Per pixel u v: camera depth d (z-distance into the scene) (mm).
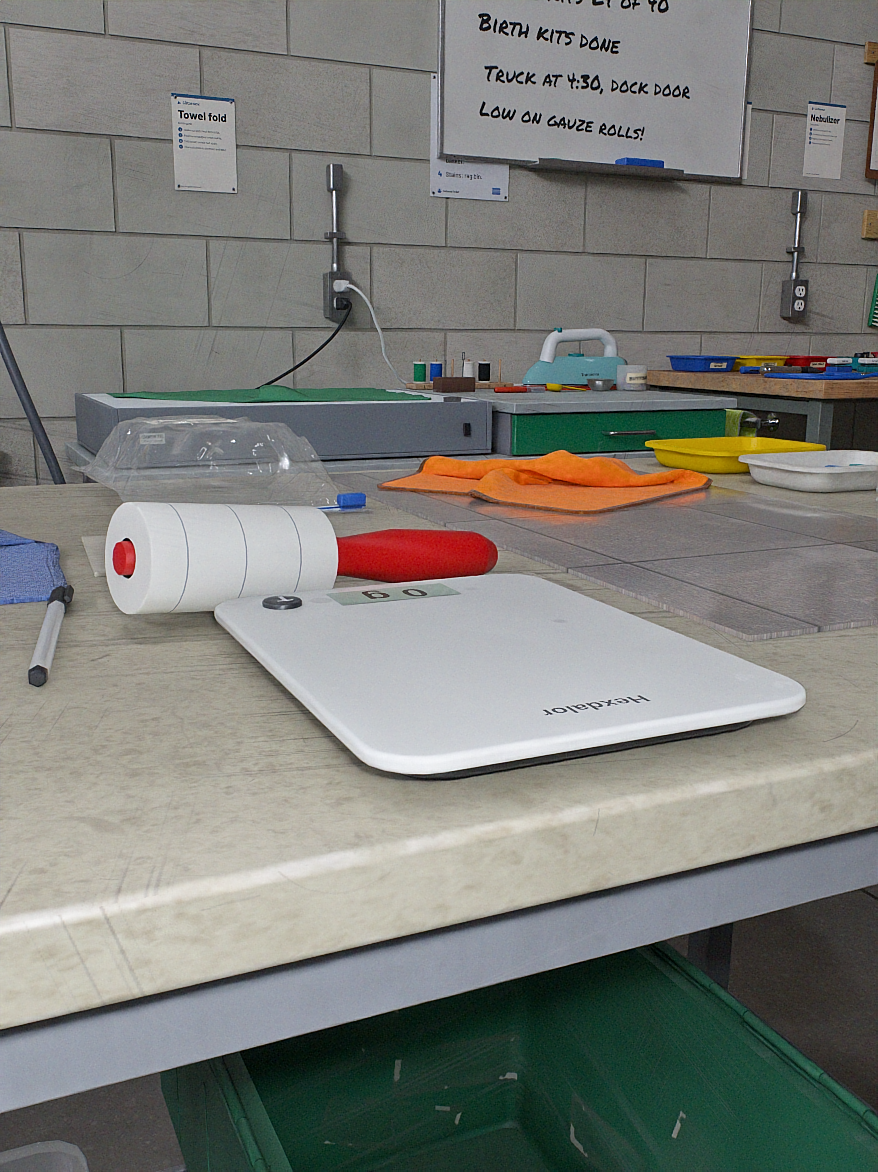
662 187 2992
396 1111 1189
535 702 377
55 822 323
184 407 2020
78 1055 324
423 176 2707
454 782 355
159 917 285
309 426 2125
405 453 2220
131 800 339
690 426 2438
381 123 2637
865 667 482
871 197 3301
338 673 406
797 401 2540
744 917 428
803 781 372
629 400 2349
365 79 2600
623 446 2376
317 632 461
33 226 2370
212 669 470
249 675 462
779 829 372
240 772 361
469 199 2769
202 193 2500
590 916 395
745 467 1138
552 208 2869
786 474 1020
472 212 2780
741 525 817
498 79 2725
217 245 2538
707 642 518
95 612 561
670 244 3040
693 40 2928
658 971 1010
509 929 381
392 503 905
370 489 982
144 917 283
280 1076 1127
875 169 3245
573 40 2787
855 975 1780
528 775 361
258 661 482
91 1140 1402
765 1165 889
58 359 2446
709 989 972
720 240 3105
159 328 2526
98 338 2472
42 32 2302
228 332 2589
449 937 371
